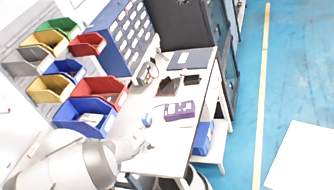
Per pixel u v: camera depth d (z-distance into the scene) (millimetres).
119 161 878
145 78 1662
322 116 2232
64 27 1251
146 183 2068
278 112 2406
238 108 2592
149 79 1706
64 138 586
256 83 2758
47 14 1269
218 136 2208
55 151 540
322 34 2976
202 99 1523
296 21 3307
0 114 1051
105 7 1648
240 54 3192
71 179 484
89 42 1426
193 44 1925
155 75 1846
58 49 1106
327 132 2108
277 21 3439
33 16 1199
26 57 1126
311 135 2133
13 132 1097
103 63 1591
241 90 2755
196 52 1858
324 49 2795
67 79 1158
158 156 1326
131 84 1861
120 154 856
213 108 1761
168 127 1447
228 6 2833
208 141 2147
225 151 2291
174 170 1241
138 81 1629
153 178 2173
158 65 1924
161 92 1684
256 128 2358
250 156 2180
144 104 1658
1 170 1047
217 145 2147
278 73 2759
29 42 1163
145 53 1753
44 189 477
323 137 2089
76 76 1194
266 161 2104
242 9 3687
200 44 1908
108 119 1261
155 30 1931
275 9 3661
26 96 1153
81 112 1403
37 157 1180
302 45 2951
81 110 1389
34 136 1186
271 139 2231
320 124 2185
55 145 575
